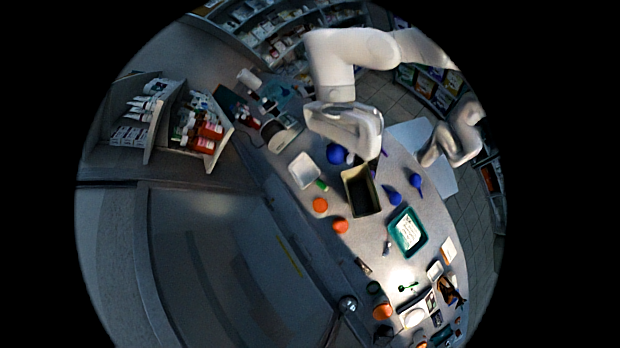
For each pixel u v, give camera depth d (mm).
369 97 1054
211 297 1216
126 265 85
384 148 404
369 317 422
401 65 446
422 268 316
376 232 438
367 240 457
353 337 358
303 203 605
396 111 905
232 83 800
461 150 118
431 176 386
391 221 406
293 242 500
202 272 1344
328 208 543
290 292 534
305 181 594
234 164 613
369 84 1009
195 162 396
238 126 894
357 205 479
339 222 497
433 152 271
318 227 568
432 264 289
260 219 616
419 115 736
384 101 960
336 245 525
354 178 425
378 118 130
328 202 543
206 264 1477
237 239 720
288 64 806
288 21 268
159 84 166
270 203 545
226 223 2079
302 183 602
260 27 286
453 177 292
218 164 506
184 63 335
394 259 392
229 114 855
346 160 259
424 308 249
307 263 452
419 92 560
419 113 728
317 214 570
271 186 578
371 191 381
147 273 108
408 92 729
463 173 475
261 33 345
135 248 107
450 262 228
